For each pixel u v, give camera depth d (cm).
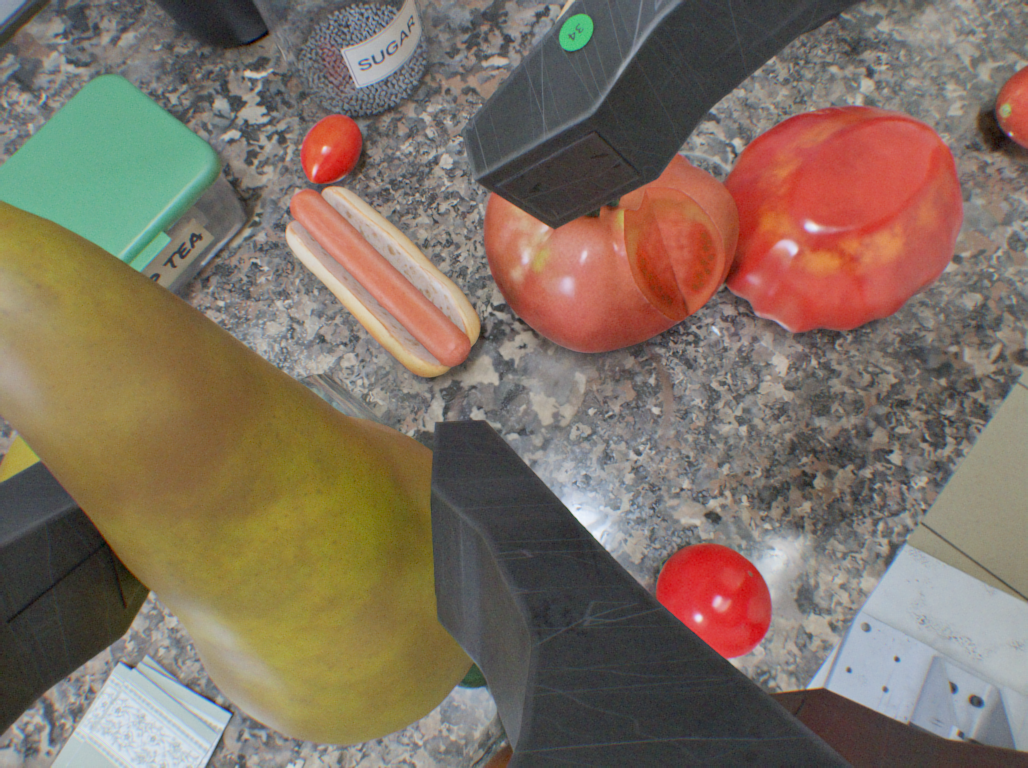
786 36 10.5
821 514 34.5
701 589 29.3
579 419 36.6
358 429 11.9
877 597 69.0
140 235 34.2
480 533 9.3
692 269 32.2
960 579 68.9
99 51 45.0
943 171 31.5
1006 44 40.3
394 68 38.9
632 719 6.6
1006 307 36.4
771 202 32.0
